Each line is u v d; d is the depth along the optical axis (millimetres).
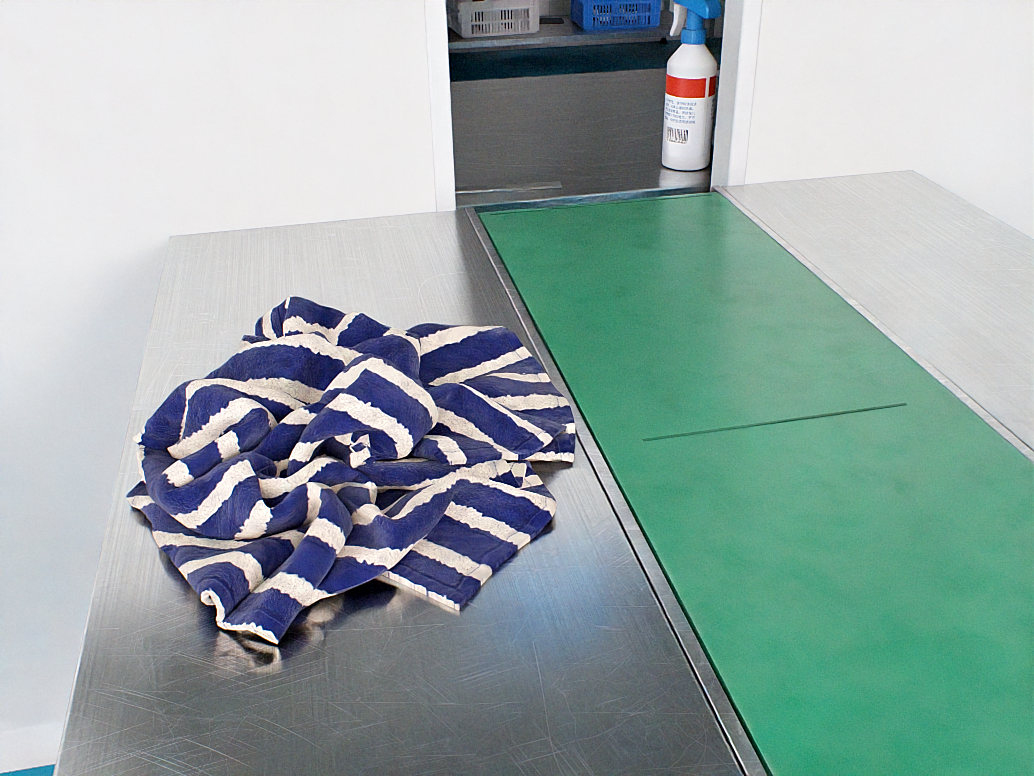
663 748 516
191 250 1101
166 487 638
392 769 506
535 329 924
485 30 5068
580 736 523
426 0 1074
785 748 512
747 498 696
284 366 746
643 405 804
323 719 535
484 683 556
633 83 1806
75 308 1159
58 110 1050
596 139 1510
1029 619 589
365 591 622
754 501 693
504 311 960
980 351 880
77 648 1400
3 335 1156
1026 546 647
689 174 1364
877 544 651
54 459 1248
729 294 982
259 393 703
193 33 1042
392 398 681
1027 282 1004
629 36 5066
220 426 687
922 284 1002
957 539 654
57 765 510
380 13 1073
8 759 1444
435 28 1090
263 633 573
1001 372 847
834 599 607
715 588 617
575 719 533
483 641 583
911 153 1301
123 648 581
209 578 581
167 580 632
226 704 544
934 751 509
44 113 1048
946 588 614
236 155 1114
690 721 531
